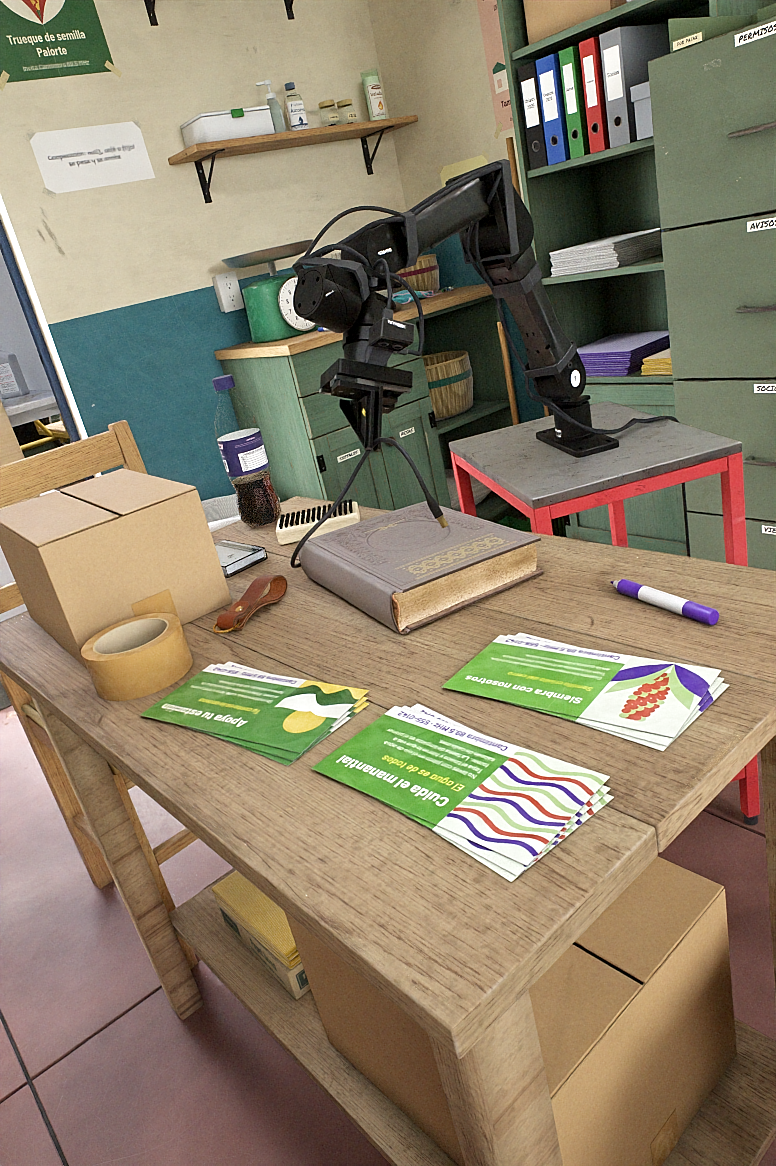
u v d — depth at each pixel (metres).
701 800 0.554
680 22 1.612
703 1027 0.873
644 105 1.964
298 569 1.091
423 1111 0.913
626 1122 0.789
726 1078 0.926
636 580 0.848
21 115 2.308
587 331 2.597
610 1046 0.744
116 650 0.904
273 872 0.558
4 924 1.682
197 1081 1.258
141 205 2.552
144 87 2.495
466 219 1.120
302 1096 1.199
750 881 1.384
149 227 2.579
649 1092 0.812
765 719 0.599
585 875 0.496
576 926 0.480
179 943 1.335
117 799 1.221
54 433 5.924
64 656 0.987
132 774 0.728
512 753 0.618
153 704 0.823
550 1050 0.728
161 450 2.730
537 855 0.517
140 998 1.430
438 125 2.878
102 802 1.206
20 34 2.271
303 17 2.767
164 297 2.645
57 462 1.577
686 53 1.554
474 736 0.648
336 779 0.635
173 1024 1.365
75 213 2.439
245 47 2.664
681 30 1.618
